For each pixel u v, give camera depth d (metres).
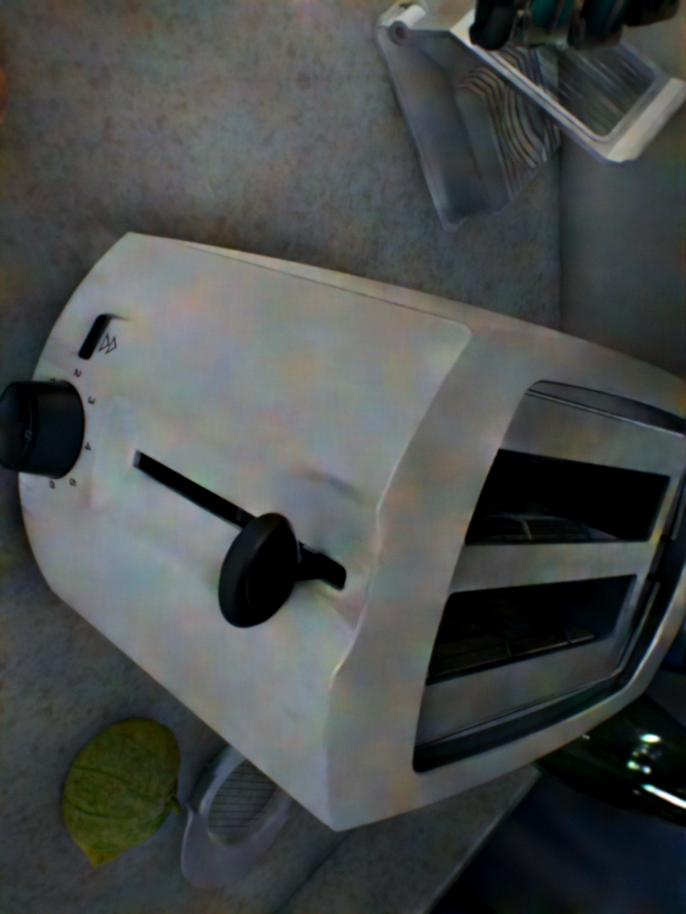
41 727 0.331
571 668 0.275
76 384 0.239
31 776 0.335
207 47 0.292
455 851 0.519
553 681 0.266
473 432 0.164
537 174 0.471
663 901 0.474
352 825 0.179
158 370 0.213
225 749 0.420
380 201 0.382
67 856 0.363
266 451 0.176
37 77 0.252
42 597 0.312
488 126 0.361
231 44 0.299
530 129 0.392
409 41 0.343
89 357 0.237
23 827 0.340
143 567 0.209
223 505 0.261
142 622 0.218
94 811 0.317
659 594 0.306
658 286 0.481
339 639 0.159
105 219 0.284
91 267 0.285
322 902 0.506
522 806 0.547
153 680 0.369
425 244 0.416
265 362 0.187
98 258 0.286
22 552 0.300
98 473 0.227
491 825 0.530
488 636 0.274
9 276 0.265
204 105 0.299
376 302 0.177
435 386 0.153
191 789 0.412
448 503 0.165
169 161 0.295
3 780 0.325
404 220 0.398
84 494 0.230
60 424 0.225
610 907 0.477
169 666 0.214
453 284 0.444
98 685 0.346
